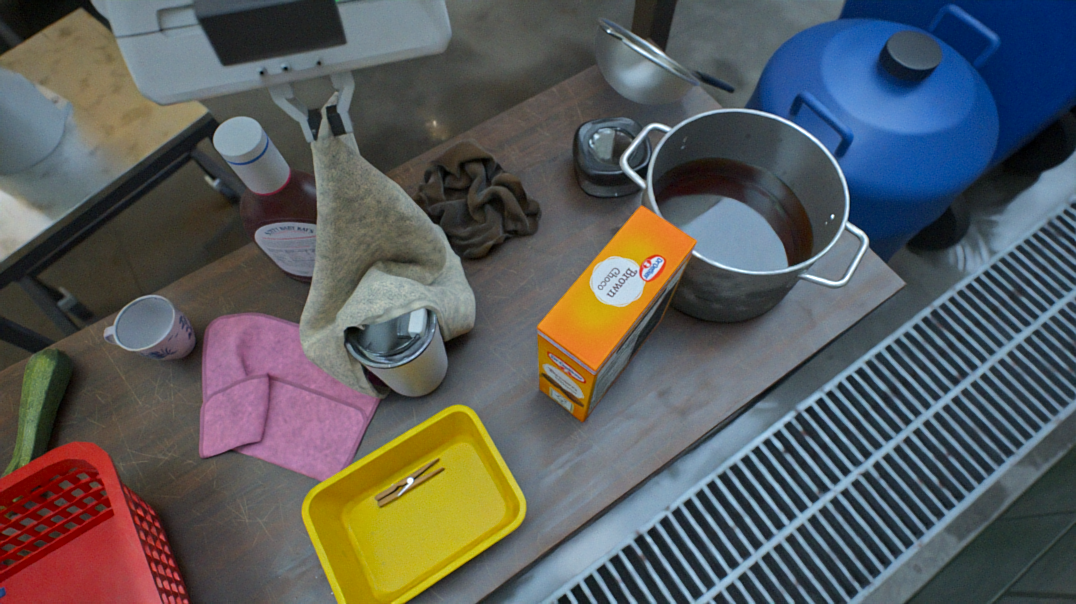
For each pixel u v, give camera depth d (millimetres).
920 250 1467
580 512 584
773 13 1829
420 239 571
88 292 1423
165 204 1532
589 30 1800
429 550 566
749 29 1800
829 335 664
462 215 725
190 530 577
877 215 946
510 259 707
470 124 1644
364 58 389
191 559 566
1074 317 1390
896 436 1270
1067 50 984
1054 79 1024
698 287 610
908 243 1452
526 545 571
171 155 932
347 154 442
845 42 960
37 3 1858
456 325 592
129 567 558
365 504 585
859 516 1257
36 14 1836
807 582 1203
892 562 1169
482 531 574
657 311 576
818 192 642
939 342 1363
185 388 639
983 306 1402
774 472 1296
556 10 1838
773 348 657
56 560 560
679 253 502
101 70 974
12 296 1419
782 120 630
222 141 483
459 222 717
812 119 926
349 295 585
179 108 939
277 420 619
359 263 555
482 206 721
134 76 355
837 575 1208
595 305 481
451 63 1743
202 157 1340
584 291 486
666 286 515
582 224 728
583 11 1836
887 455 1270
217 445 603
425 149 1607
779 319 672
